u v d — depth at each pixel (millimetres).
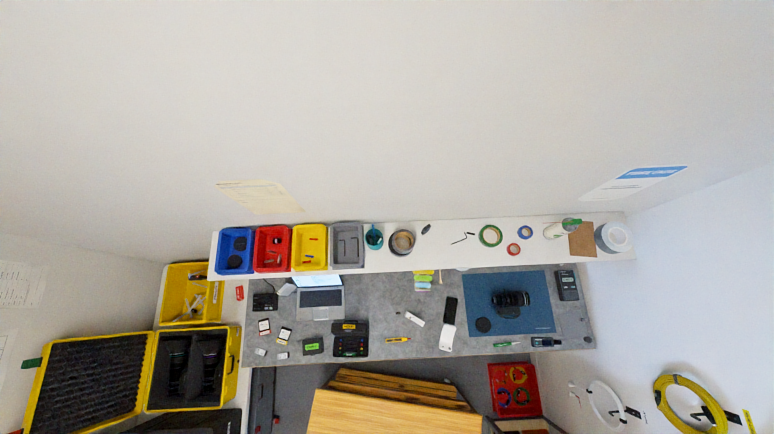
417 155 712
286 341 1632
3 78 427
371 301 1701
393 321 1669
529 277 1735
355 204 1031
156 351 1625
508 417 2318
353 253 1226
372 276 1742
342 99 506
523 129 625
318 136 611
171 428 1418
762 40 429
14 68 411
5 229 1105
